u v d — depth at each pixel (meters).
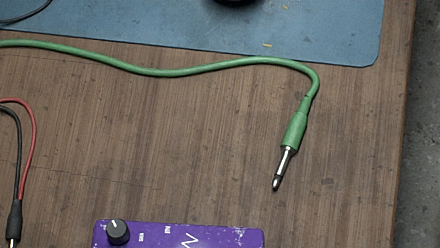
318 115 0.908
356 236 0.866
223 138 0.905
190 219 0.879
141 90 0.926
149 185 0.893
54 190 0.896
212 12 0.948
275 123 0.907
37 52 0.945
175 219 0.880
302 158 0.894
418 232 1.658
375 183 0.882
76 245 0.877
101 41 0.946
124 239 0.824
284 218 0.875
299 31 0.936
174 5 0.953
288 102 0.914
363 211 0.874
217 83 0.924
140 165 0.900
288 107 0.912
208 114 0.914
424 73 1.758
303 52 0.928
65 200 0.892
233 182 0.889
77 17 0.953
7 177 0.902
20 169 0.904
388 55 0.925
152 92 0.924
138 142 0.908
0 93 0.932
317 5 0.945
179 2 0.953
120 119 0.917
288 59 0.923
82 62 0.939
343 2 0.944
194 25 0.944
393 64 0.922
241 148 0.900
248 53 0.931
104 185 0.895
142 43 0.941
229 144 0.902
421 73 1.759
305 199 0.880
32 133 0.913
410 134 1.720
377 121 0.903
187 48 0.936
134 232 0.837
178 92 0.923
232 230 0.833
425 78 1.755
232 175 0.892
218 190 0.888
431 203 1.675
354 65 0.921
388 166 0.887
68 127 0.916
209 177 0.892
